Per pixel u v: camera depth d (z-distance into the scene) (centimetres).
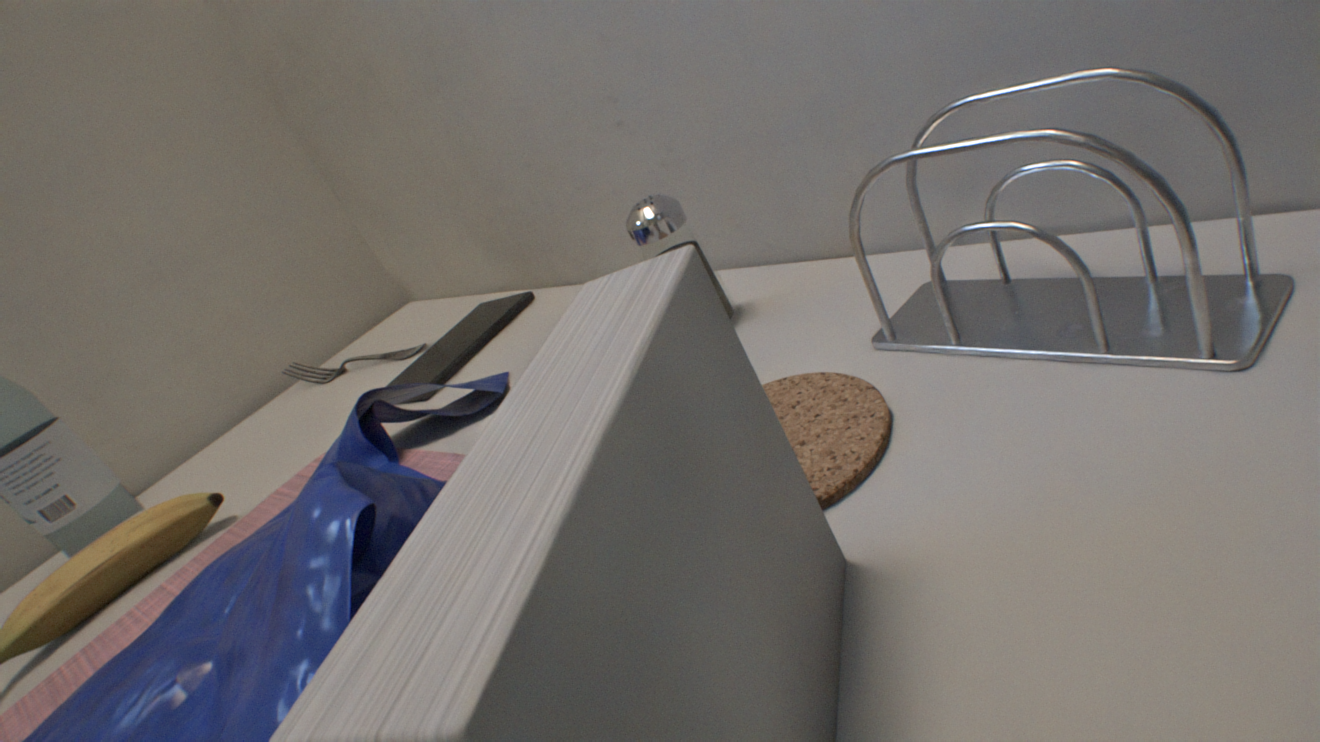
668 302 18.7
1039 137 25.4
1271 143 30.9
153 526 54.8
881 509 27.8
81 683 45.5
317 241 87.8
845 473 29.3
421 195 76.4
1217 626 19.1
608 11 47.6
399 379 64.7
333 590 28.6
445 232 78.0
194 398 80.1
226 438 78.2
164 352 78.2
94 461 63.6
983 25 34.8
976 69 36.1
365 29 64.8
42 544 72.2
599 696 12.2
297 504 32.8
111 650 47.4
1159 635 19.6
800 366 38.7
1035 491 25.3
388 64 65.9
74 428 73.6
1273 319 26.4
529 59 54.6
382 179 79.4
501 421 17.0
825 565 24.2
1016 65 35.0
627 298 19.9
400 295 94.3
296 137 85.8
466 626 11.3
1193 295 25.2
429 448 51.7
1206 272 30.6
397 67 65.3
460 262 80.0
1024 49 34.3
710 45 44.5
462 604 11.8
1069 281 33.6
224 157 81.4
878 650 22.9
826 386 34.9
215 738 33.3
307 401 76.0
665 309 18.4
